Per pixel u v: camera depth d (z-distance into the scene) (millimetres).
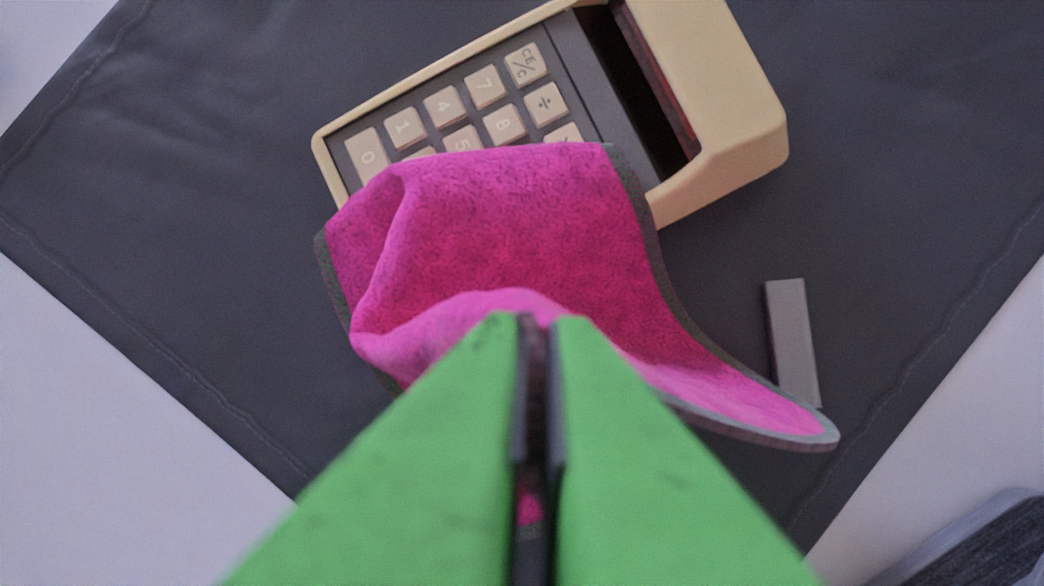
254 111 274
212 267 268
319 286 264
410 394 75
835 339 248
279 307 264
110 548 260
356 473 60
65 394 267
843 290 250
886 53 258
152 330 267
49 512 263
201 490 260
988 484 240
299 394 260
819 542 242
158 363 265
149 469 262
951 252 249
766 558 53
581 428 71
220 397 262
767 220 255
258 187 270
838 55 259
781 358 242
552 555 70
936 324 246
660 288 245
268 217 268
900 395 245
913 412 244
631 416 73
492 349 88
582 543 55
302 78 274
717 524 57
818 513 242
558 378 83
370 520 54
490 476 62
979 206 250
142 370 265
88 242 273
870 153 255
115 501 262
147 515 260
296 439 258
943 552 228
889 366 246
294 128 272
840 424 245
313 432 258
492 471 62
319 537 52
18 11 287
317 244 232
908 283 249
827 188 254
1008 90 253
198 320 266
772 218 255
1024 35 255
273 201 269
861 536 241
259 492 258
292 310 264
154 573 258
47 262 273
